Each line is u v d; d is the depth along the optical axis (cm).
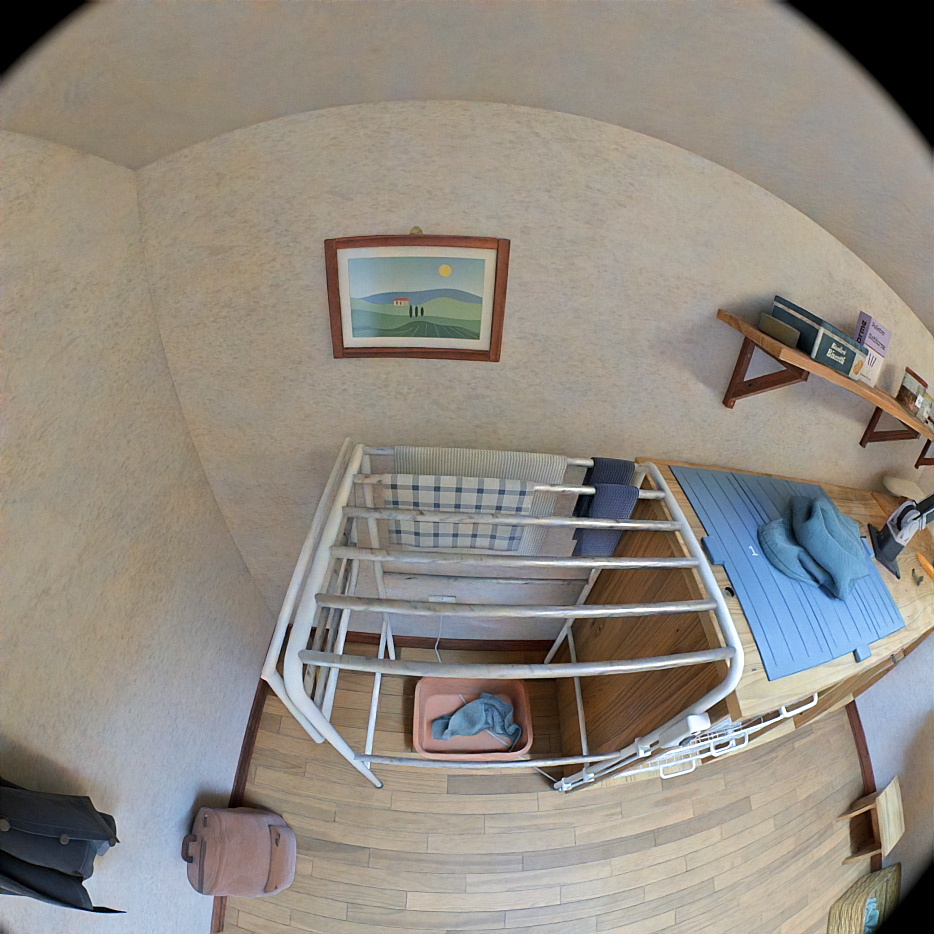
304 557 48.9
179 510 76.1
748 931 34.7
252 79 23.9
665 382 65.0
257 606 118.1
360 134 39.2
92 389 45.5
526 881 73.5
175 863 48.6
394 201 47.5
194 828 52.2
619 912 59.8
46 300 30.0
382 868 77.4
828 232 33.2
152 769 54.3
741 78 12.3
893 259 23.0
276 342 64.3
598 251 50.4
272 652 38.4
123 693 51.9
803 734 90.0
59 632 38.4
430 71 27.8
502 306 57.6
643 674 67.5
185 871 50.5
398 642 134.1
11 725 23.0
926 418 42.0
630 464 65.7
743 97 15.5
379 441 78.9
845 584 41.3
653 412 69.8
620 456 77.7
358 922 62.5
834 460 70.0
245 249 51.7
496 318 59.1
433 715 117.0
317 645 58.0
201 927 43.6
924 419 40.0
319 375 69.1
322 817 88.4
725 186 36.5
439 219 49.4
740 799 79.6
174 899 41.2
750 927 35.7
